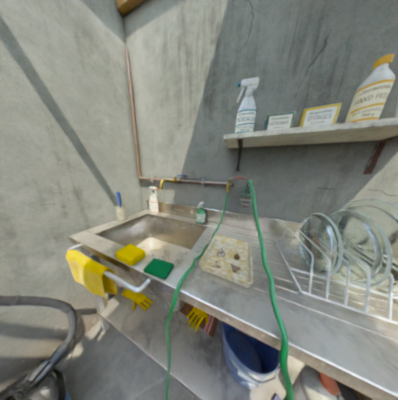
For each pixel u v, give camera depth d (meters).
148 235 1.098
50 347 0.687
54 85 0.567
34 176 0.550
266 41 0.554
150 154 0.989
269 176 0.684
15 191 0.509
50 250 0.632
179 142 0.857
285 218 0.704
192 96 0.745
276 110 0.600
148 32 0.756
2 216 0.489
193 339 0.707
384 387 0.204
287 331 0.273
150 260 0.480
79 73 0.641
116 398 0.620
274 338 0.264
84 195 0.736
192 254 0.532
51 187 0.604
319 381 0.458
